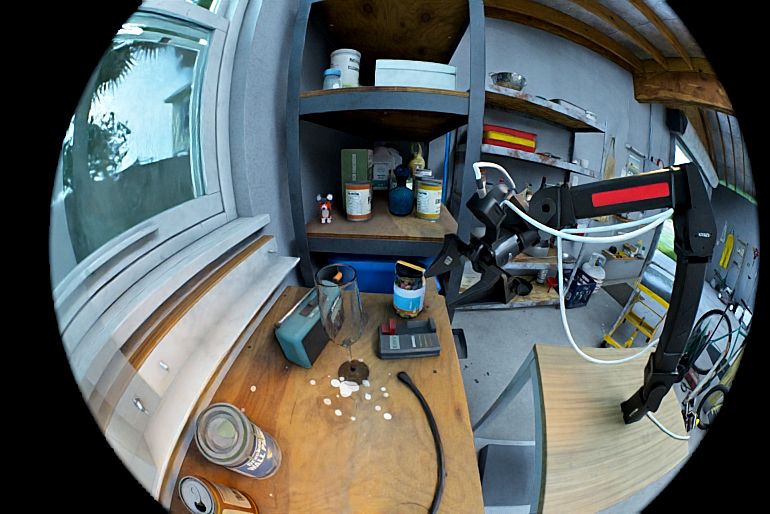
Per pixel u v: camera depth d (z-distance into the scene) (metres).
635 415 0.135
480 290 0.265
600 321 1.398
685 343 0.088
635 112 1.143
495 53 1.168
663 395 0.093
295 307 0.345
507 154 1.122
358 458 0.194
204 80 0.199
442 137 1.495
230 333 0.234
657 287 0.791
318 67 0.569
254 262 0.365
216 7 0.119
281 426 0.215
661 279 0.876
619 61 0.885
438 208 0.652
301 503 0.109
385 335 0.400
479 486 0.149
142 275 0.146
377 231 0.541
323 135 0.751
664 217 0.117
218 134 0.284
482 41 0.318
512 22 1.001
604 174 1.472
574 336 1.301
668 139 1.134
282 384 0.287
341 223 0.589
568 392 0.262
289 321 0.321
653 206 0.140
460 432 0.236
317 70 0.569
